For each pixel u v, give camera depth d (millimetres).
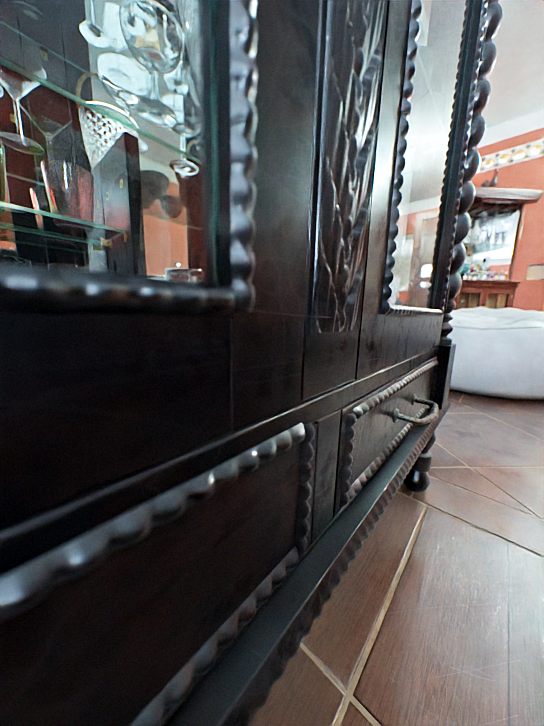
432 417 371
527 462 807
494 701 304
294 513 198
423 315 412
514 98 2723
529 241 3005
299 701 300
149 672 119
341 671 326
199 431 122
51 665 89
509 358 1354
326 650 346
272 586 184
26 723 86
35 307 72
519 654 346
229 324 126
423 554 488
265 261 138
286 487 185
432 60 394
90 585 95
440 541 517
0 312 68
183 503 113
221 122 116
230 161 115
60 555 85
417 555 486
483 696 307
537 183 2911
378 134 215
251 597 169
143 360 98
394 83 224
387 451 356
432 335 496
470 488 679
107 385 90
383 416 334
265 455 153
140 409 99
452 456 831
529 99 2731
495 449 881
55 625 88
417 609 397
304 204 156
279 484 178
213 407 126
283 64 129
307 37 138
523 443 928
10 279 66
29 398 75
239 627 166
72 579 90
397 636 363
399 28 216
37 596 78
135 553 106
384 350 301
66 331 79
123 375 93
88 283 78
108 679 105
